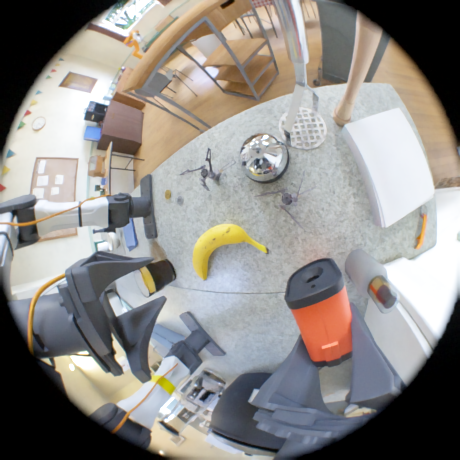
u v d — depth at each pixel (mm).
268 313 239
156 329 449
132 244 470
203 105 1295
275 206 218
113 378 1075
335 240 176
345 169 157
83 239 1190
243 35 854
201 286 313
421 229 76
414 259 83
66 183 951
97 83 991
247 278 253
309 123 171
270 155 169
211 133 259
